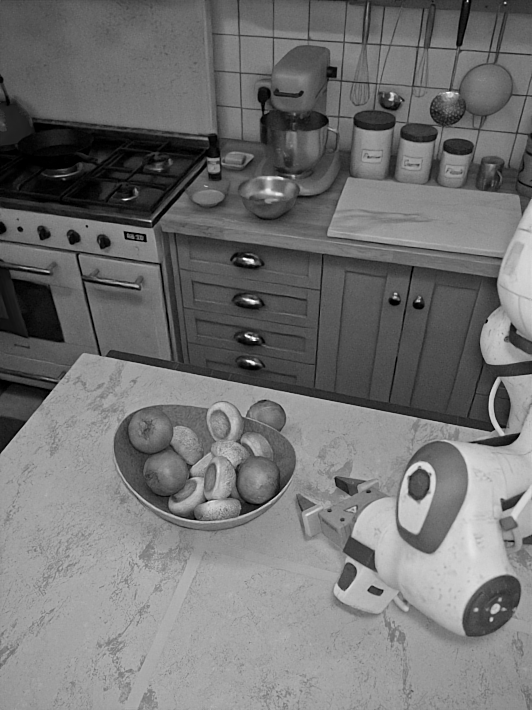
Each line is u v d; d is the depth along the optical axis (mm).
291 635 862
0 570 940
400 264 1608
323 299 1744
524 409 851
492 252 1502
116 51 2004
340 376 1920
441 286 1625
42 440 1148
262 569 942
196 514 931
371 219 1626
